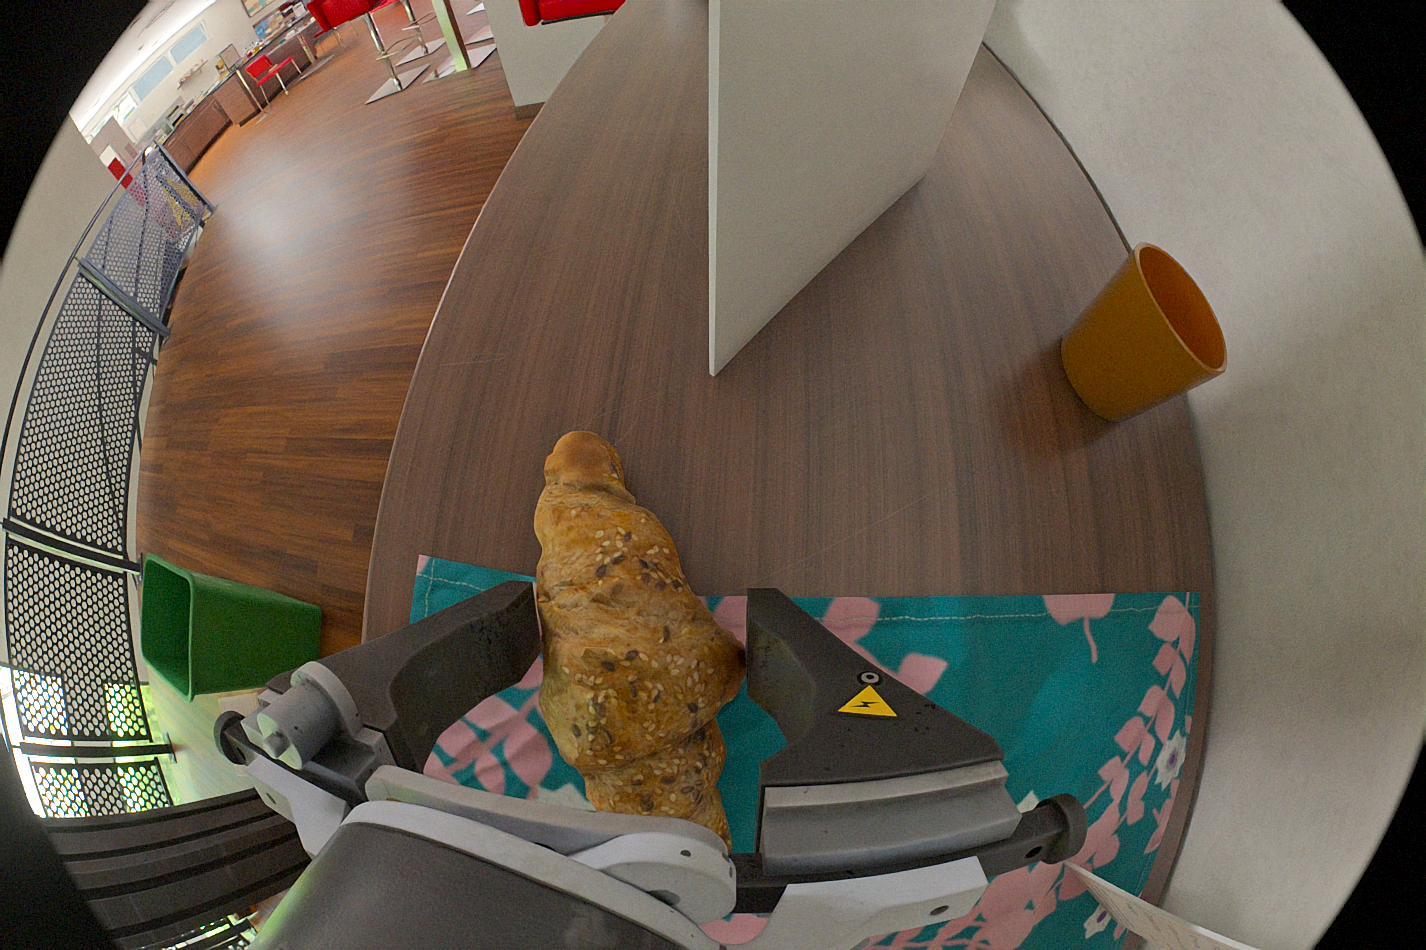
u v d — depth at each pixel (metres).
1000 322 0.200
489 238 0.211
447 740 0.149
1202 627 0.158
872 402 0.186
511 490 0.176
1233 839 0.084
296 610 0.892
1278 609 0.112
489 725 0.151
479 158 1.468
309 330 1.256
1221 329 0.158
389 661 0.086
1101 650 0.158
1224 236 0.134
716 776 0.124
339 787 0.053
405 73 1.871
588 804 0.145
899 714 0.075
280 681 0.068
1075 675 0.156
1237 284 0.135
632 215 0.213
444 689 0.100
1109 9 0.124
